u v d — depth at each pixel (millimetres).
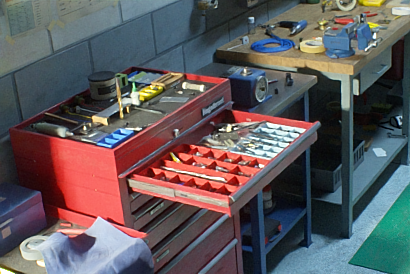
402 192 3935
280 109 2978
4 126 2486
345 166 3430
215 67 3441
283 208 3456
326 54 3328
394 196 3915
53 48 2624
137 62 3054
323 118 4450
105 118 2454
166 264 2567
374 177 3766
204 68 3440
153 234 2473
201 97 2586
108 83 2667
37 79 2582
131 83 2811
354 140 3916
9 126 2506
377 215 3751
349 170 3426
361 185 3683
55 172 2408
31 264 2179
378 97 4746
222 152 2433
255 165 2357
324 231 3654
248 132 2653
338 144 4117
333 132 4255
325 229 3670
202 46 3451
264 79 2952
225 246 2913
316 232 3651
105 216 2356
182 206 2599
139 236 2242
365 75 3437
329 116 4520
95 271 2062
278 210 3443
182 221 2615
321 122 4445
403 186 4007
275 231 3242
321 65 3258
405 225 3627
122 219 2317
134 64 3039
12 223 2248
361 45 3235
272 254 3503
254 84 2889
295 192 3672
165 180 2315
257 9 3836
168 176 2334
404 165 4235
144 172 2350
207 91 2625
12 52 2461
